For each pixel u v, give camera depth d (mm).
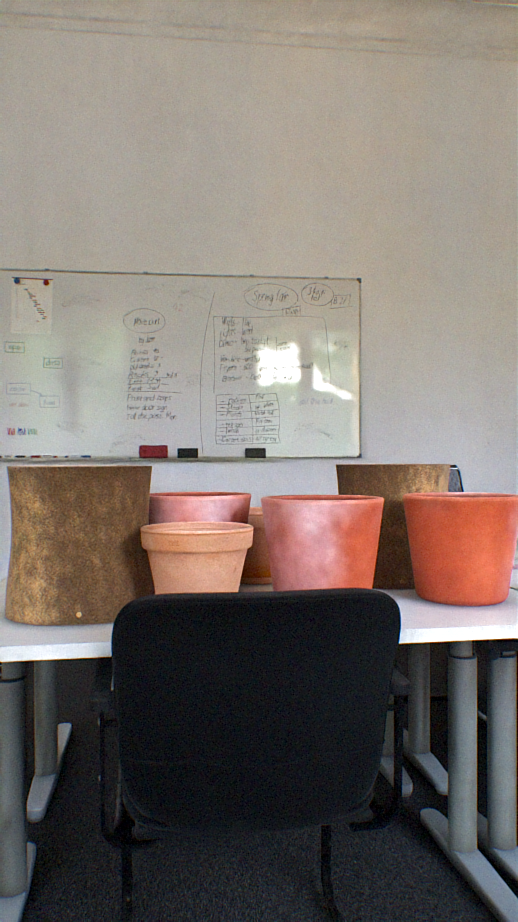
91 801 2191
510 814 1815
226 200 4001
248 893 1722
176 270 3970
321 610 1137
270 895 1714
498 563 1469
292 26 4012
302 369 4041
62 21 3880
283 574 1406
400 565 1671
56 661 2280
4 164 3853
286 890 1733
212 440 3983
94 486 1326
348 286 4069
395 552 1675
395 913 1644
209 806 1179
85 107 3903
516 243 4210
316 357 4050
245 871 1815
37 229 3877
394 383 4128
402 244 4126
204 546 1250
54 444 3879
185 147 3970
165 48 3952
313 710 1190
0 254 3855
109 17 3892
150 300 3935
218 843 1947
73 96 3894
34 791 2159
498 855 1798
